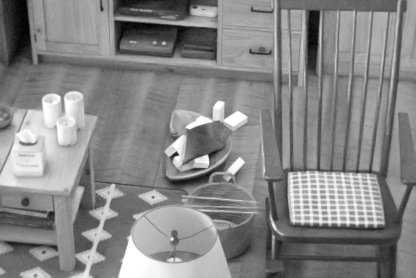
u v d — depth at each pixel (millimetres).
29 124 4894
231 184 5013
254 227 5093
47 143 4792
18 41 6197
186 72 6009
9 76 5989
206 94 5877
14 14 6072
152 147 5533
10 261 4899
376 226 4425
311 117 5731
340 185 4623
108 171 5388
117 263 4896
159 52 5955
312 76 6011
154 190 5274
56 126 4862
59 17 5886
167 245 3460
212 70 5980
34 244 4983
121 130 5635
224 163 5442
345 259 4502
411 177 4292
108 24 5862
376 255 4959
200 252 3463
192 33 6157
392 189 5304
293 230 4425
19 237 4824
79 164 4687
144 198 5229
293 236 4404
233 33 5795
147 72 6027
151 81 5963
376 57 5908
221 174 4999
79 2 5817
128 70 6040
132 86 5927
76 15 5865
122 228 5069
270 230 4877
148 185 5312
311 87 5933
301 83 5918
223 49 5859
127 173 5378
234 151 5514
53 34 5952
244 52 5853
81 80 5965
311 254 4961
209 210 4868
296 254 4518
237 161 5344
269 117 4652
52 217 4855
